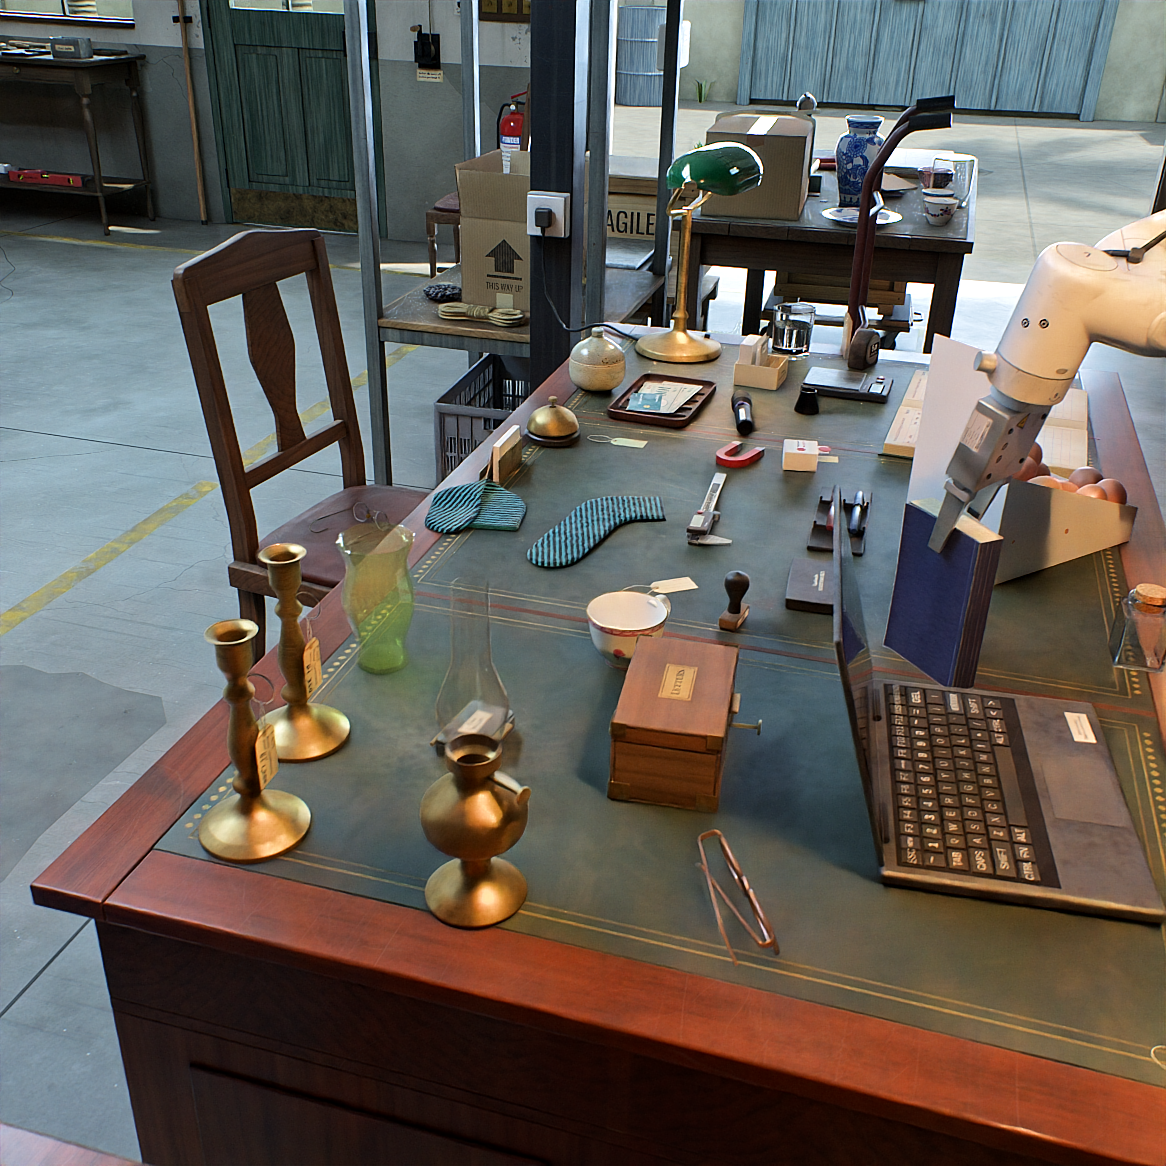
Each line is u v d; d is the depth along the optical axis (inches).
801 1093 34.13
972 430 46.26
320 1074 41.84
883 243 127.53
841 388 84.02
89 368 181.29
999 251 264.27
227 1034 42.34
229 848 41.03
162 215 276.70
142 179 269.90
